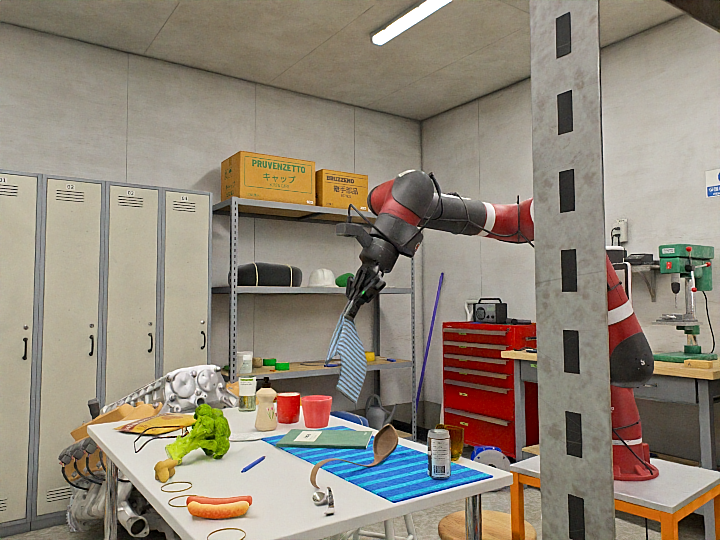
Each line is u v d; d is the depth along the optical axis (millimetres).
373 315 4943
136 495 2765
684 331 3092
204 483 1330
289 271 3989
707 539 2605
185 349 3378
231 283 3632
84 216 3102
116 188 3203
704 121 3290
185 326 3385
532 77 295
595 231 262
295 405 1972
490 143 4645
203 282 3462
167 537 2532
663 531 1275
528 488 3493
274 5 3264
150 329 3269
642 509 1311
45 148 3557
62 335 3011
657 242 3490
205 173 4140
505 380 3785
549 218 284
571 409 270
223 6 3274
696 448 3272
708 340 3235
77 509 2506
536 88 293
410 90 4589
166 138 3991
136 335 3223
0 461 2829
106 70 3788
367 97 4742
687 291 3088
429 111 5102
